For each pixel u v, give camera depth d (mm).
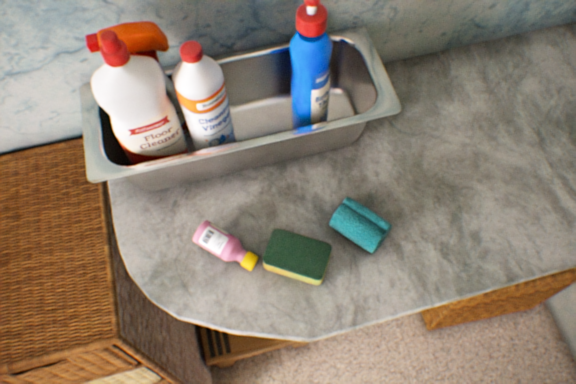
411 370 1693
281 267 743
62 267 796
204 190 838
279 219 811
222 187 840
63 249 806
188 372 1258
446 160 853
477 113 896
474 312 1607
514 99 908
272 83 887
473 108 901
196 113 719
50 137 898
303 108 770
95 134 762
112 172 731
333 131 798
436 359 1707
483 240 787
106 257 797
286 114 901
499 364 1695
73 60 766
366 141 874
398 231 797
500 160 851
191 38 786
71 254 805
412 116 896
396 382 1677
